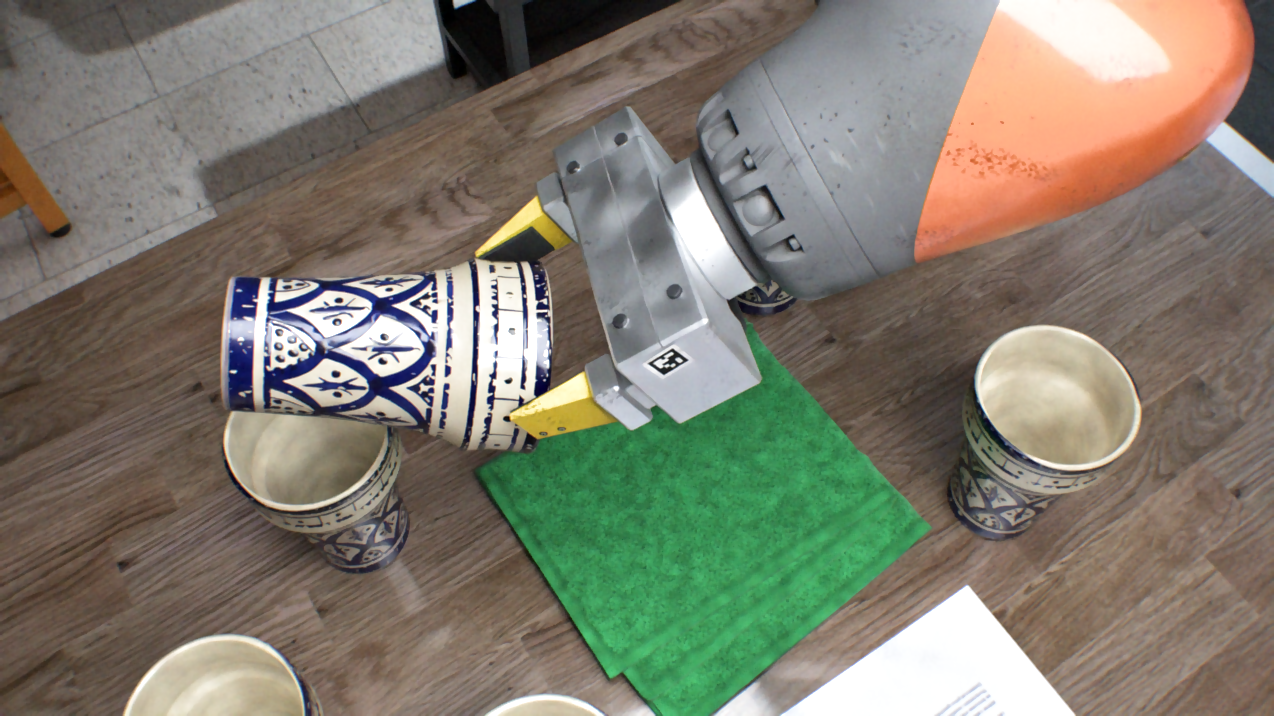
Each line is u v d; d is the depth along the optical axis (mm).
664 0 1985
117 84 2086
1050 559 678
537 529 674
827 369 750
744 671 636
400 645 653
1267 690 633
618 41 916
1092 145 387
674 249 440
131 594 670
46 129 2028
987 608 662
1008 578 672
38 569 678
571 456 696
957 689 636
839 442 699
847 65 407
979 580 671
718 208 441
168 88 2079
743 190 422
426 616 663
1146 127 383
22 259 1870
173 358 759
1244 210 820
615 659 632
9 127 2033
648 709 633
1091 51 375
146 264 801
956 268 793
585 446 699
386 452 572
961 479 662
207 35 2153
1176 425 725
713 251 446
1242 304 775
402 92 2064
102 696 637
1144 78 375
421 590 671
